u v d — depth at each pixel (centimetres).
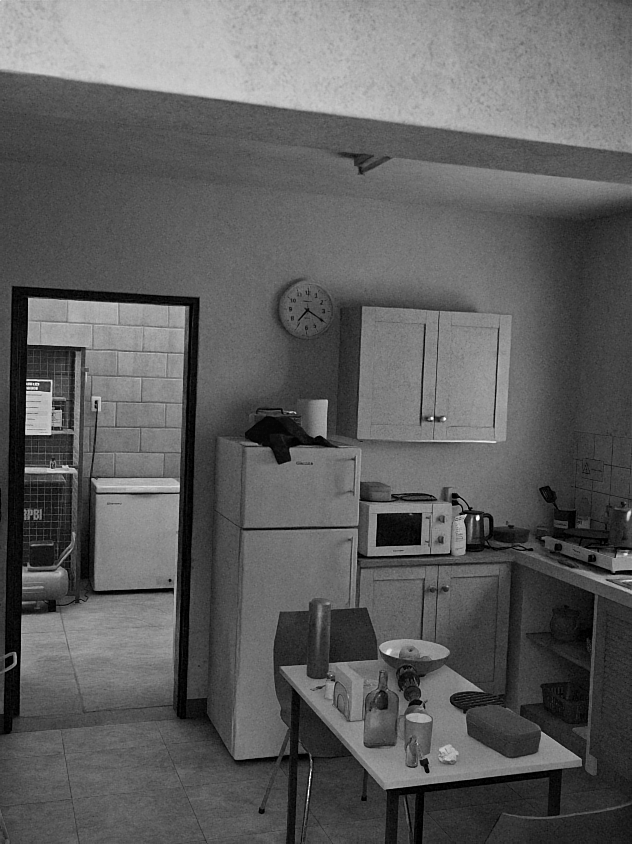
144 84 138.3
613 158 169.5
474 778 247.7
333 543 421.8
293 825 327.8
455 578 469.0
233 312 466.1
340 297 483.7
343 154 388.4
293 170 423.3
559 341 527.5
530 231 517.2
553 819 206.5
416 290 497.2
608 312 506.1
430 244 498.2
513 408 520.8
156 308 771.2
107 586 713.3
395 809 244.9
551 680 489.3
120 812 370.5
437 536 465.8
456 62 154.2
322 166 412.8
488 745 263.7
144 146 387.7
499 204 487.3
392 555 457.6
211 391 464.9
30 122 355.5
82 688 509.4
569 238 525.4
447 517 467.1
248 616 411.0
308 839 354.8
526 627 482.4
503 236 512.0
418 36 151.8
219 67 141.7
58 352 748.3
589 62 162.4
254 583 410.9
